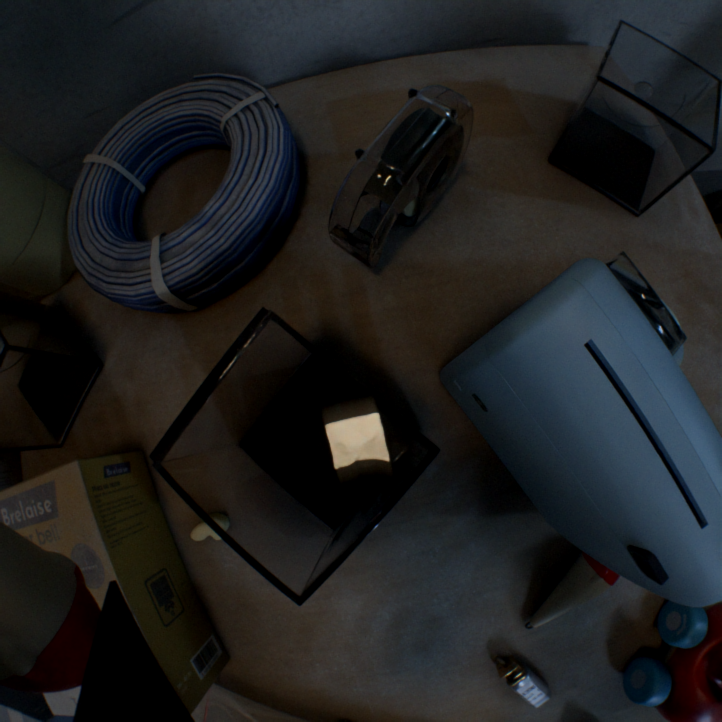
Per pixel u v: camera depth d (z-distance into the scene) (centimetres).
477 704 15.3
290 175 18.8
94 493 14.1
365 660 16.4
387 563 17.4
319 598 17.2
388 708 15.6
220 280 18.4
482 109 21.7
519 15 21.5
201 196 22.0
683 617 13.4
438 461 18.2
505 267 19.7
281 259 20.7
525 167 20.7
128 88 20.4
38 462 19.7
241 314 20.3
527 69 22.3
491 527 17.3
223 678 16.5
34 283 19.7
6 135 18.6
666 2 18.8
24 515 13.6
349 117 22.2
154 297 17.0
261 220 17.5
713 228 19.2
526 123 21.3
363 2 19.3
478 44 24.4
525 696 14.2
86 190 17.9
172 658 13.0
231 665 16.6
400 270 20.0
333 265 20.4
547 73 22.1
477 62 22.6
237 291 20.5
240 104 17.8
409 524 17.7
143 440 19.4
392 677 16.0
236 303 20.4
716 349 17.8
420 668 16.1
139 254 16.6
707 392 17.4
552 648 15.6
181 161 22.7
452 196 20.6
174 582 16.3
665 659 13.7
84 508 13.5
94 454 19.5
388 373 19.1
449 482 17.9
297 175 19.4
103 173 18.3
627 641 15.2
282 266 20.6
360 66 23.2
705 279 18.6
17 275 18.0
